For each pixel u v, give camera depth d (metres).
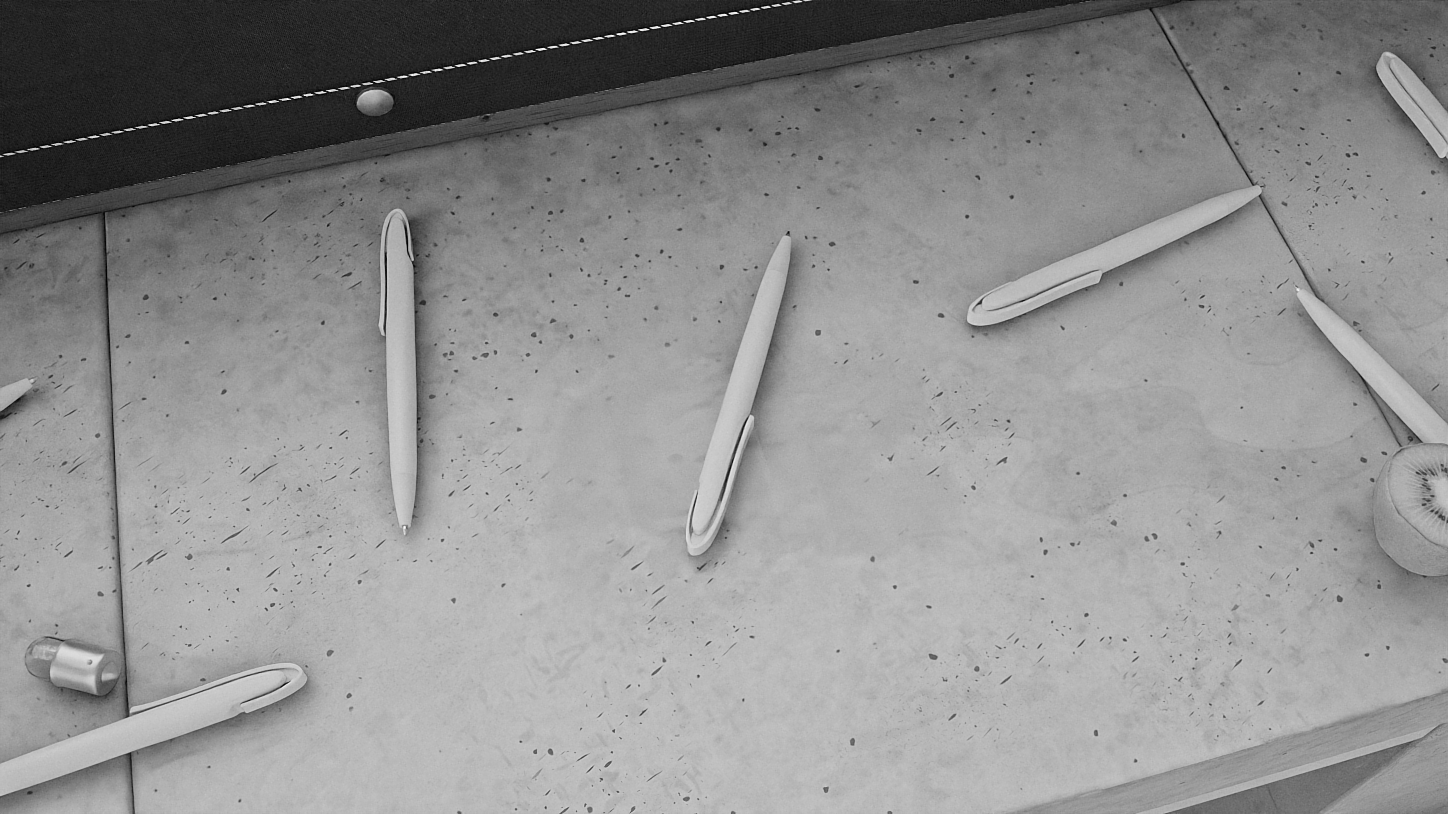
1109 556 0.497
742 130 0.596
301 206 0.575
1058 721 0.467
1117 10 0.627
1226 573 0.494
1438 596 0.489
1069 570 0.494
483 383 0.532
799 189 0.580
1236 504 0.508
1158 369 0.537
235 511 0.505
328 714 0.467
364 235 0.568
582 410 0.527
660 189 0.580
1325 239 0.569
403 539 0.499
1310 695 0.471
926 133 0.596
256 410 0.526
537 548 0.498
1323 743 0.488
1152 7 0.632
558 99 0.576
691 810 0.451
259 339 0.542
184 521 0.502
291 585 0.490
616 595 0.489
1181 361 0.539
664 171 0.585
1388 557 0.497
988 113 0.602
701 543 0.488
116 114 0.521
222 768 0.457
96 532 0.500
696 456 0.516
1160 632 0.483
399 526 0.502
